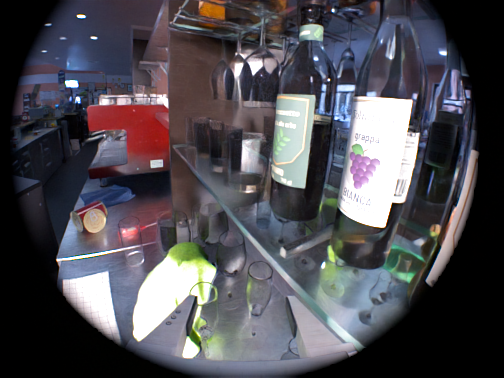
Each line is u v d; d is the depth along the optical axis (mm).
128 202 988
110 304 458
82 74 8616
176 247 438
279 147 261
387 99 152
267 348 394
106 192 1054
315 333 111
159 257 655
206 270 408
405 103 146
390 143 156
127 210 917
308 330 114
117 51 4080
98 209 773
